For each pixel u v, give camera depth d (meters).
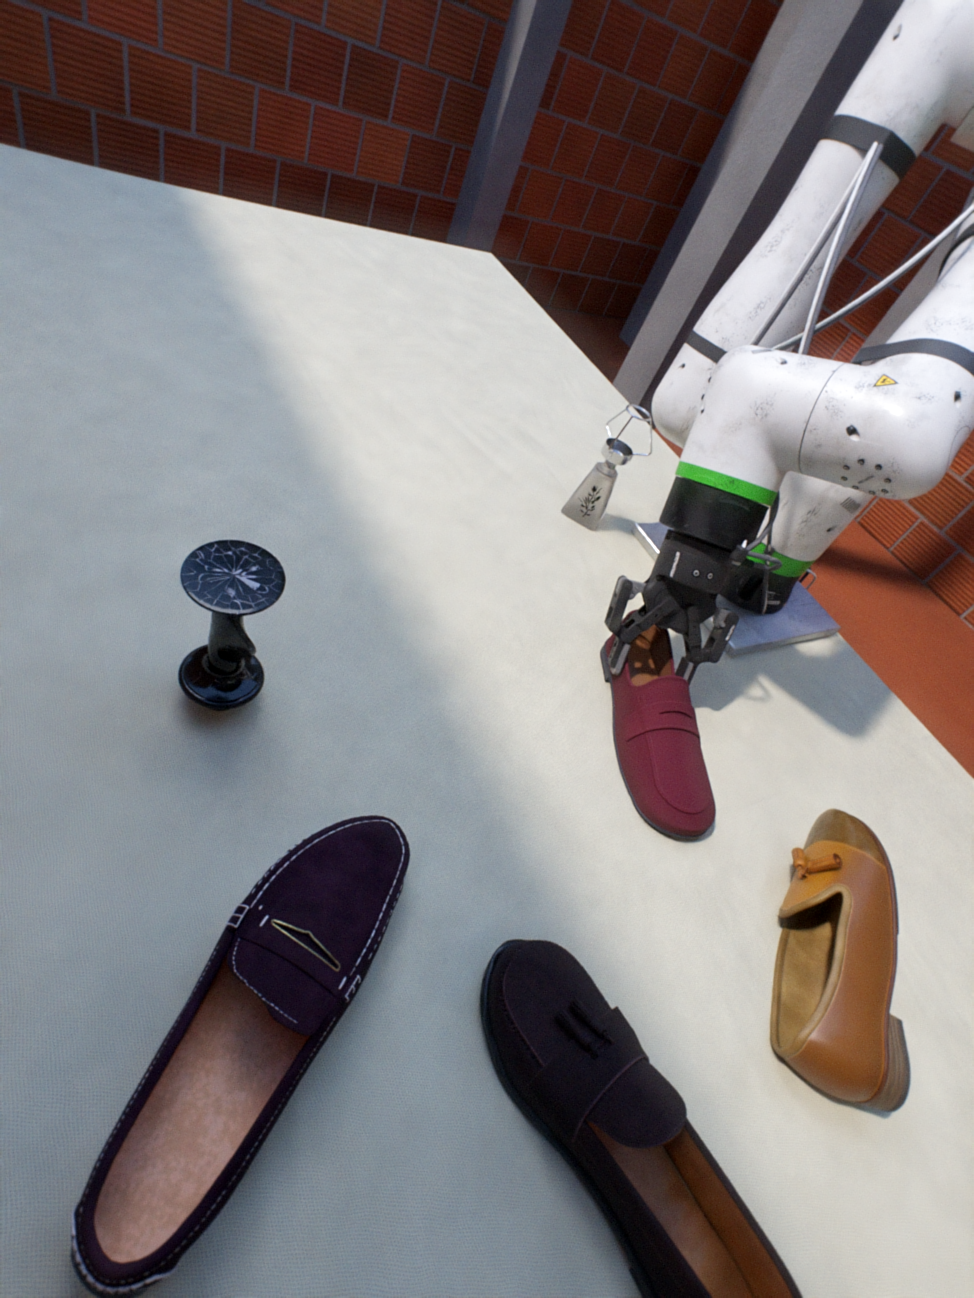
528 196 3.224
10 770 0.509
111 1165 0.342
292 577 0.738
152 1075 0.370
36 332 0.867
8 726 0.530
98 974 0.445
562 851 0.626
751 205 1.807
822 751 0.848
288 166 2.673
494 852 0.601
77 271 0.993
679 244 3.448
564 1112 0.443
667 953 0.593
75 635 0.602
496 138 2.607
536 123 2.992
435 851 0.583
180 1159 0.385
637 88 3.091
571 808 0.661
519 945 0.513
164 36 2.255
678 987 0.576
